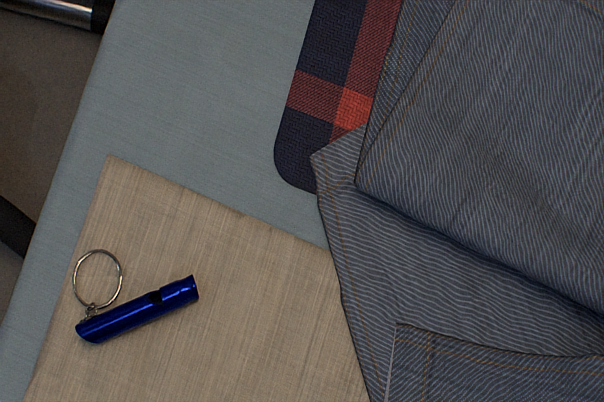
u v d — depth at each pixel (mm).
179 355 576
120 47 609
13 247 1412
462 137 580
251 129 600
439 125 578
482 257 582
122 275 584
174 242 587
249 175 595
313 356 575
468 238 563
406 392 566
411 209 566
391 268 581
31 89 1535
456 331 575
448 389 565
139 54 608
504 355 568
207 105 602
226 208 590
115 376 574
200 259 585
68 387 573
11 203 1415
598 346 573
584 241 565
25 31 1551
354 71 604
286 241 587
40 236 590
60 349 576
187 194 592
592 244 564
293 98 602
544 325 574
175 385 573
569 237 564
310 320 579
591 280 552
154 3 614
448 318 576
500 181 571
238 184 594
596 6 593
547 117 588
